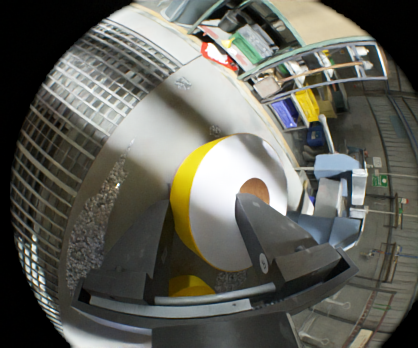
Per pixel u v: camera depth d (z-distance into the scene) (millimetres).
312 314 1304
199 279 153
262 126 215
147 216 93
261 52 973
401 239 908
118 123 100
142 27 67
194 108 139
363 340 499
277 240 75
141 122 107
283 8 328
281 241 74
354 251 1377
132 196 110
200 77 137
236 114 178
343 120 2340
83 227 80
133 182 110
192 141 143
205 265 166
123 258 60
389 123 1455
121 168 101
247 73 1137
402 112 1116
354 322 790
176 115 128
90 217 84
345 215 1327
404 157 1136
